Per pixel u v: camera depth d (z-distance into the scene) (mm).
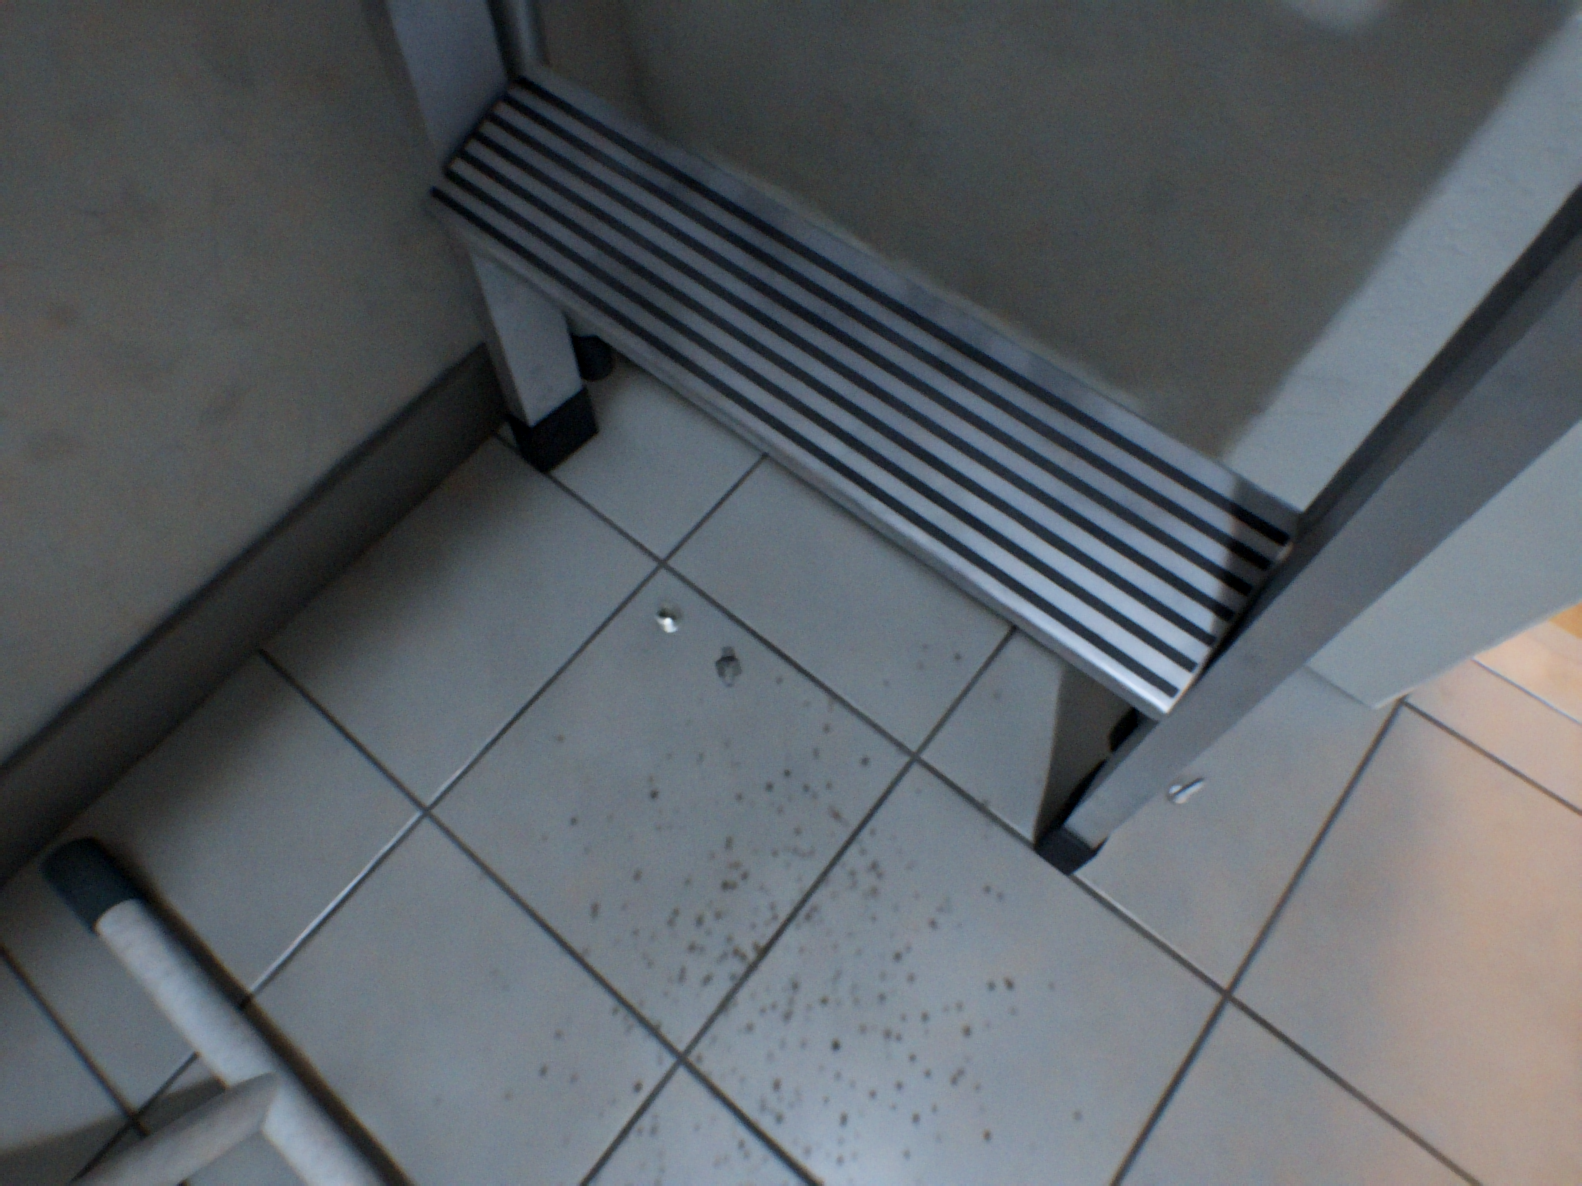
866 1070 438
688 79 500
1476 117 269
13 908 484
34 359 364
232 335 424
